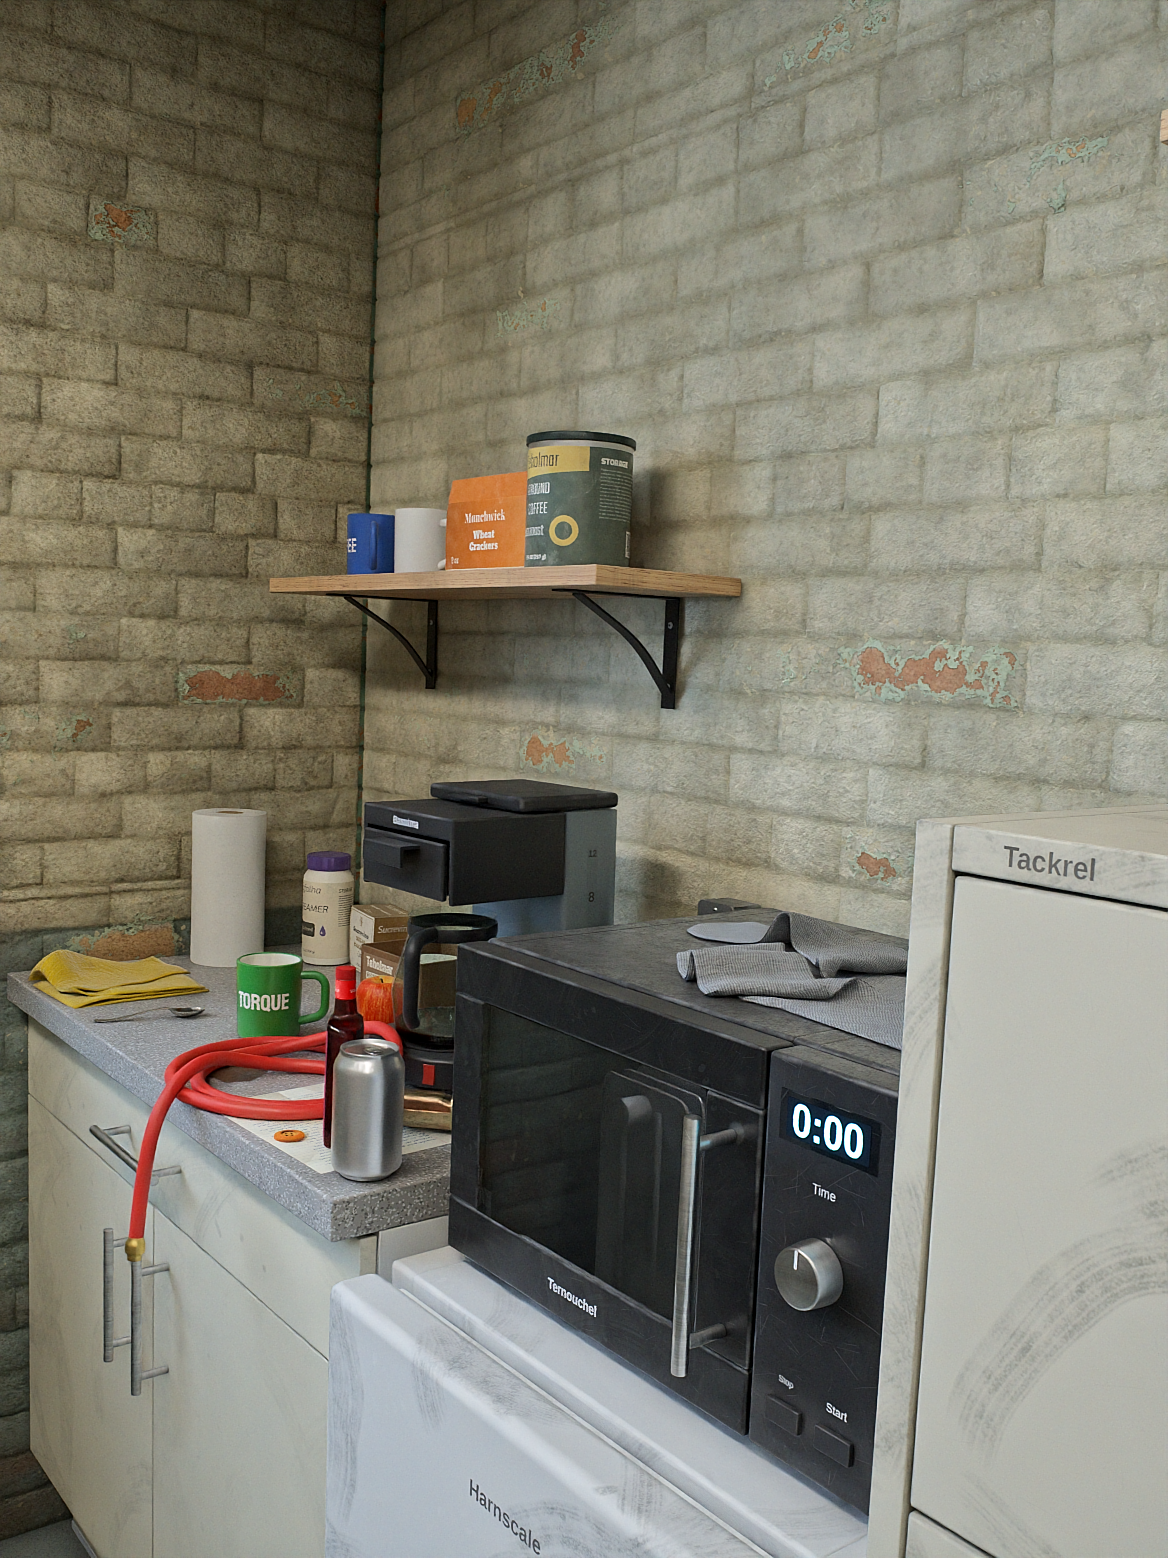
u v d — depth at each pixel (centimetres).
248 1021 172.2
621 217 180.3
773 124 158.3
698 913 164.4
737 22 162.4
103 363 203.9
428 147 216.1
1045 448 132.0
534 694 197.3
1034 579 133.5
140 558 210.4
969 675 139.6
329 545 229.9
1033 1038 62.1
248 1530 147.6
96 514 205.5
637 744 180.3
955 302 139.9
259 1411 144.4
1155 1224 57.7
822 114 152.7
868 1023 97.7
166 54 204.8
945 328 140.5
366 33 224.0
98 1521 186.5
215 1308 152.7
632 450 168.2
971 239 137.6
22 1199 209.3
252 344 217.7
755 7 160.0
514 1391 103.2
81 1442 191.0
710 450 168.1
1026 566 134.1
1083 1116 60.2
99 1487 185.7
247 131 213.8
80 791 208.4
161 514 211.6
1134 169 123.8
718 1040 95.7
